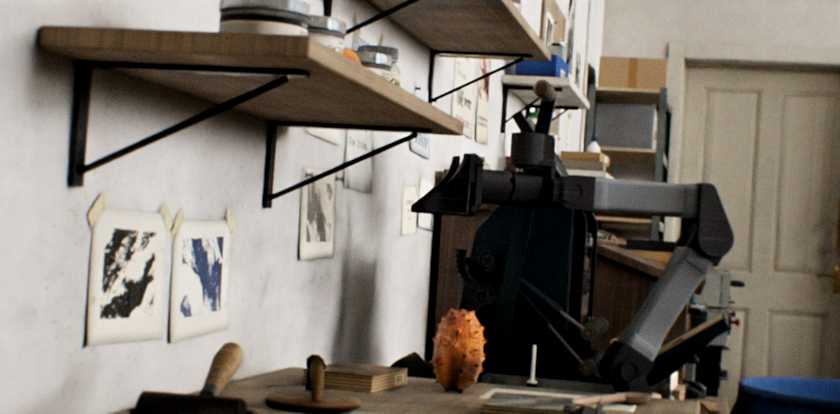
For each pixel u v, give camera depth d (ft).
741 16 25.116
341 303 8.353
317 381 5.383
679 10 25.329
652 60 22.601
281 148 7.012
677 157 25.222
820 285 25.157
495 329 8.103
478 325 6.343
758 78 25.521
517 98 15.197
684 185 7.734
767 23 25.024
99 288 4.982
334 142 7.924
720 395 25.417
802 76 25.375
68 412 4.818
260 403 5.538
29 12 4.378
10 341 4.384
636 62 22.630
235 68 4.605
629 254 11.593
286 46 4.273
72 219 4.760
